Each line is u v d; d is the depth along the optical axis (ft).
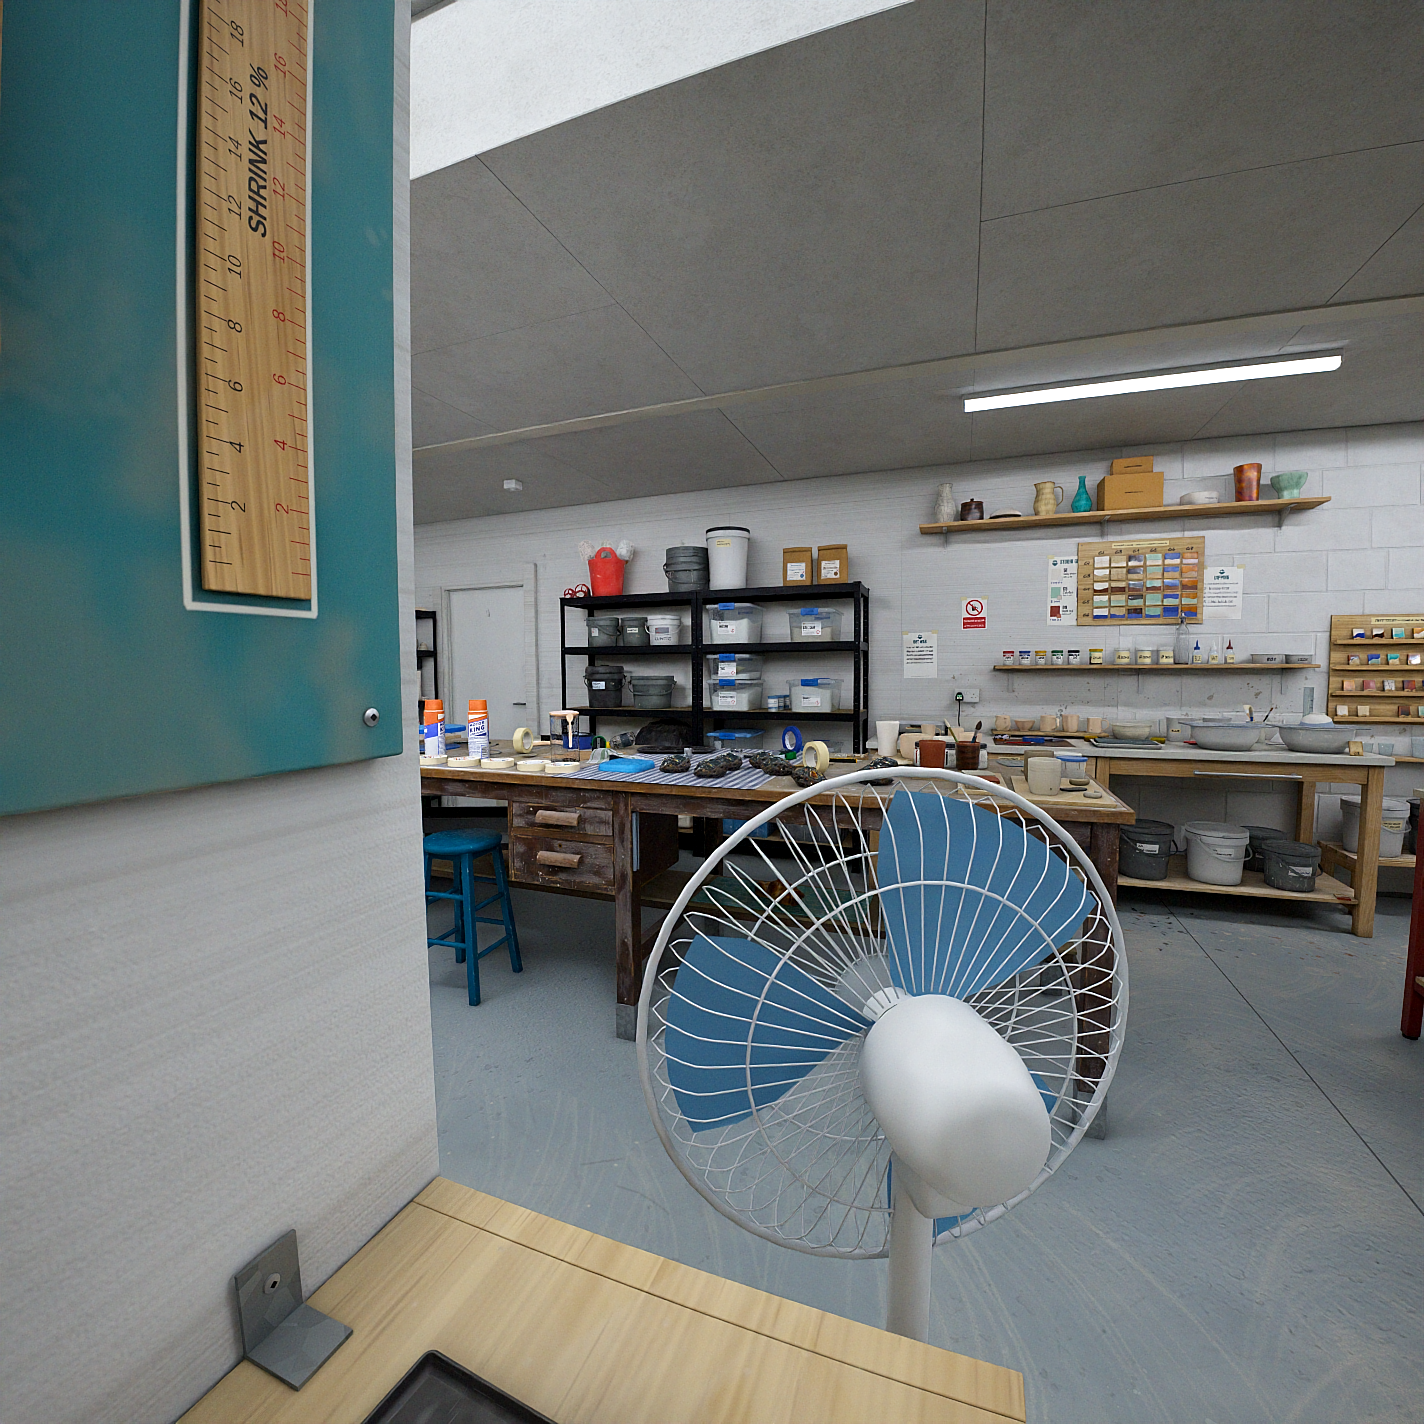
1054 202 5.778
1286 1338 3.748
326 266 0.802
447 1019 7.725
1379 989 7.982
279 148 0.722
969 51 4.292
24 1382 0.558
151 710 0.635
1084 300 7.380
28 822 0.579
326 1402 0.704
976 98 4.679
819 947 9.736
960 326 8.021
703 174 5.484
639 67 4.644
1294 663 11.224
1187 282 6.957
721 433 11.785
